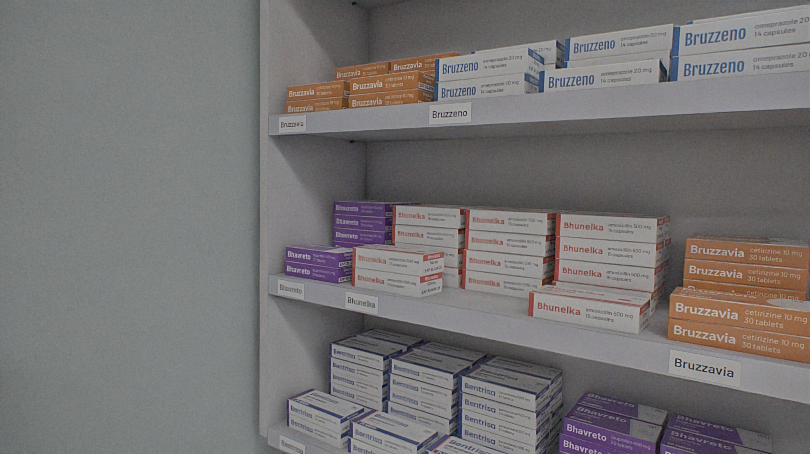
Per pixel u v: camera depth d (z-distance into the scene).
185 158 0.668
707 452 0.543
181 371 0.683
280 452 0.839
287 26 0.737
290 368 0.786
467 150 0.791
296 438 0.721
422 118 0.576
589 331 0.484
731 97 0.411
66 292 0.562
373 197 0.899
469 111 0.542
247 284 0.763
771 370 0.406
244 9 0.727
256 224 0.769
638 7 0.646
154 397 0.654
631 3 0.650
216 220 0.712
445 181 0.816
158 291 0.649
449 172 0.811
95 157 0.578
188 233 0.678
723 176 0.604
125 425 0.626
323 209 0.822
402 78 0.610
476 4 0.770
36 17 0.523
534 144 0.731
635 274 0.556
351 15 0.847
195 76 0.672
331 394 0.824
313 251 0.707
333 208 0.842
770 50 0.411
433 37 0.815
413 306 0.596
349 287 0.664
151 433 0.654
